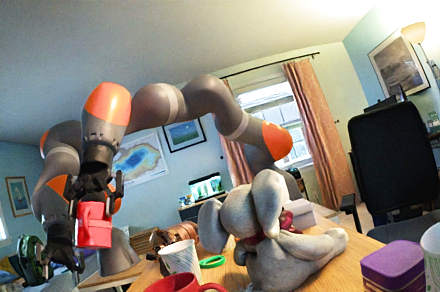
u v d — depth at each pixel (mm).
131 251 1275
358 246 469
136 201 3618
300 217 715
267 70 3446
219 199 3208
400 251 266
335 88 3429
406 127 1056
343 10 2339
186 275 376
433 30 1494
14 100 1990
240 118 985
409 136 1052
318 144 3328
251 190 385
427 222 960
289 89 3470
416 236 897
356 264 403
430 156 963
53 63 1834
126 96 628
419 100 2237
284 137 1076
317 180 3523
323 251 391
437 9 1406
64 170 785
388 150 1134
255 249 421
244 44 2875
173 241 790
